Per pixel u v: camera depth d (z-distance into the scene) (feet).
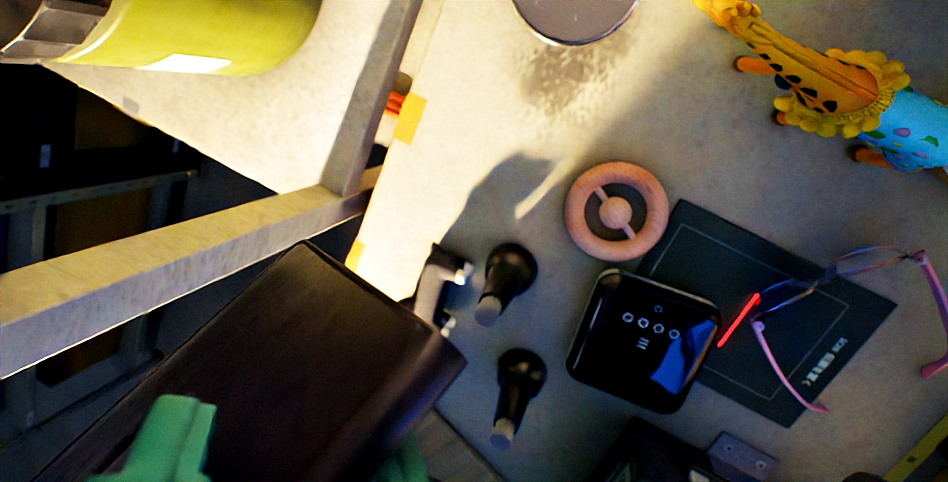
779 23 1.142
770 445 1.431
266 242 1.217
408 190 1.519
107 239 4.624
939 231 1.168
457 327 1.607
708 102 1.229
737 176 1.257
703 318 1.284
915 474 1.340
